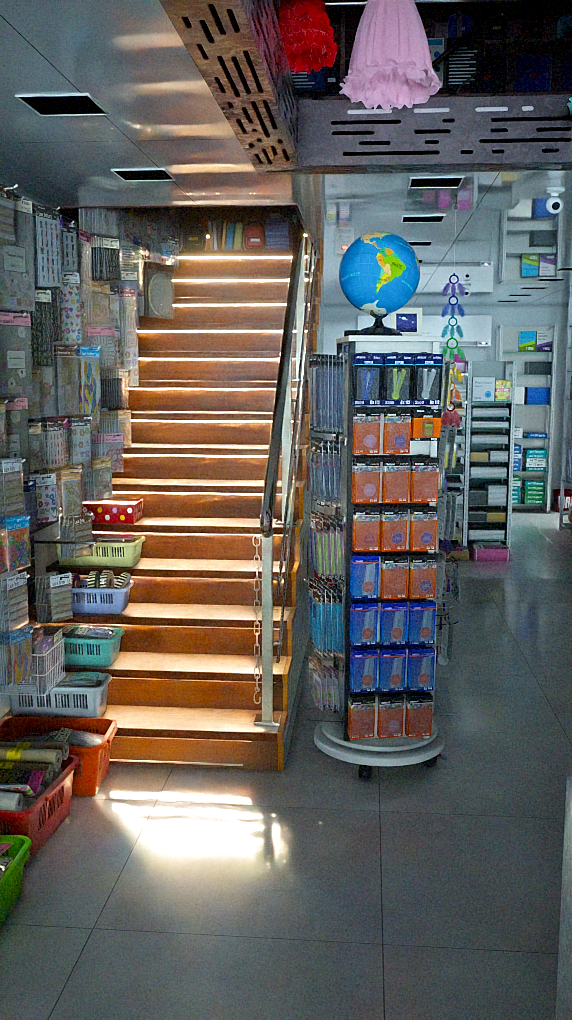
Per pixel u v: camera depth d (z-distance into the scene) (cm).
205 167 344.0
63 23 201.4
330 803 345.9
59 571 434.6
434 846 314.9
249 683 392.4
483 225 479.1
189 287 606.3
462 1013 233.1
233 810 340.2
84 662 397.6
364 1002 237.0
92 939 262.9
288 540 413.5
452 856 308.4
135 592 436.0
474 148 332.7
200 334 567.0
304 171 348.4
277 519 458.7
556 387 1064.0
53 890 287.5
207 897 284.0
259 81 241.5
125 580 417.5
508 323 1058.9
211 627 410.8
